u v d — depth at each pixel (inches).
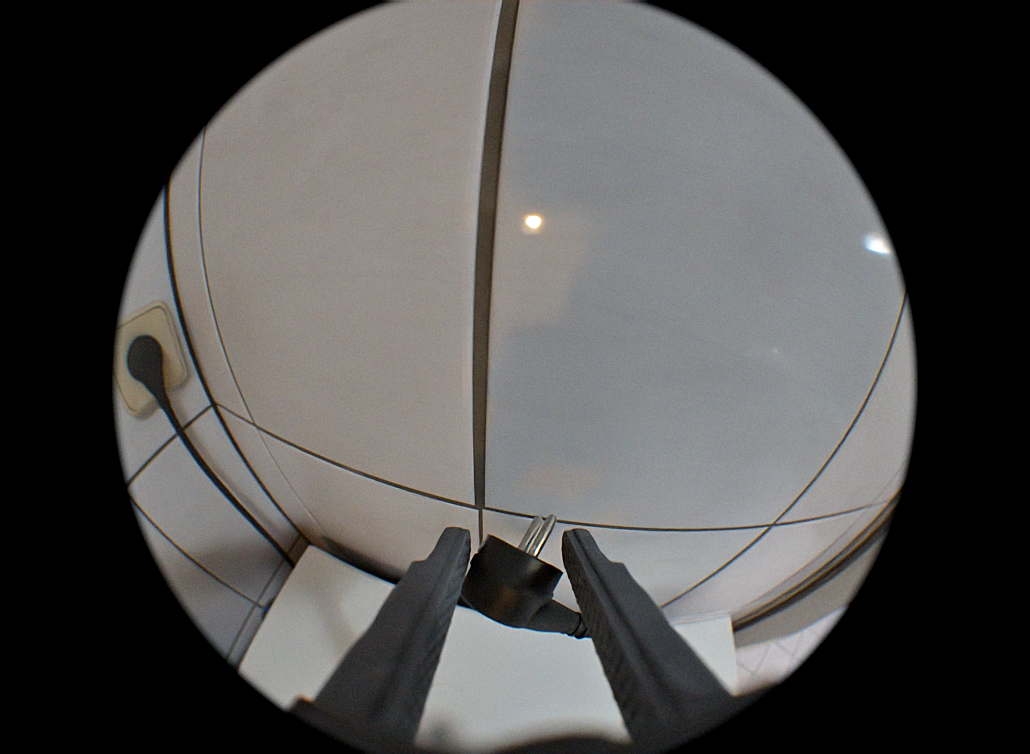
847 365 2.33
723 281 2.46
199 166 2.11
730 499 4.18
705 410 3.34
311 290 3.44
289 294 3.55
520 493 4.86
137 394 2.84
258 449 7.10
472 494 5.17
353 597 7.47
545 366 3.46
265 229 2.96
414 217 2.74
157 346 3.34
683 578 6.31
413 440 4.63
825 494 3.74
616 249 2.59
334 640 5.65
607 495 4.53
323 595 7.11
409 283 3.18
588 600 2.47
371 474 5.60
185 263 3.55
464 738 3.47
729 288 2.48
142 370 2.81
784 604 7.88
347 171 2.46
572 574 3.32
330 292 3.41
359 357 3.92
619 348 3.15
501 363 3.54
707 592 7.09
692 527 4.78
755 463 3.64
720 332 2.77
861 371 2.25
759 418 3.20
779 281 2.23
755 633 11.18
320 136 2.16
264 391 5.09
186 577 3.50
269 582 8.39
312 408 4.87
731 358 2.89
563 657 6.50
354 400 4.44
